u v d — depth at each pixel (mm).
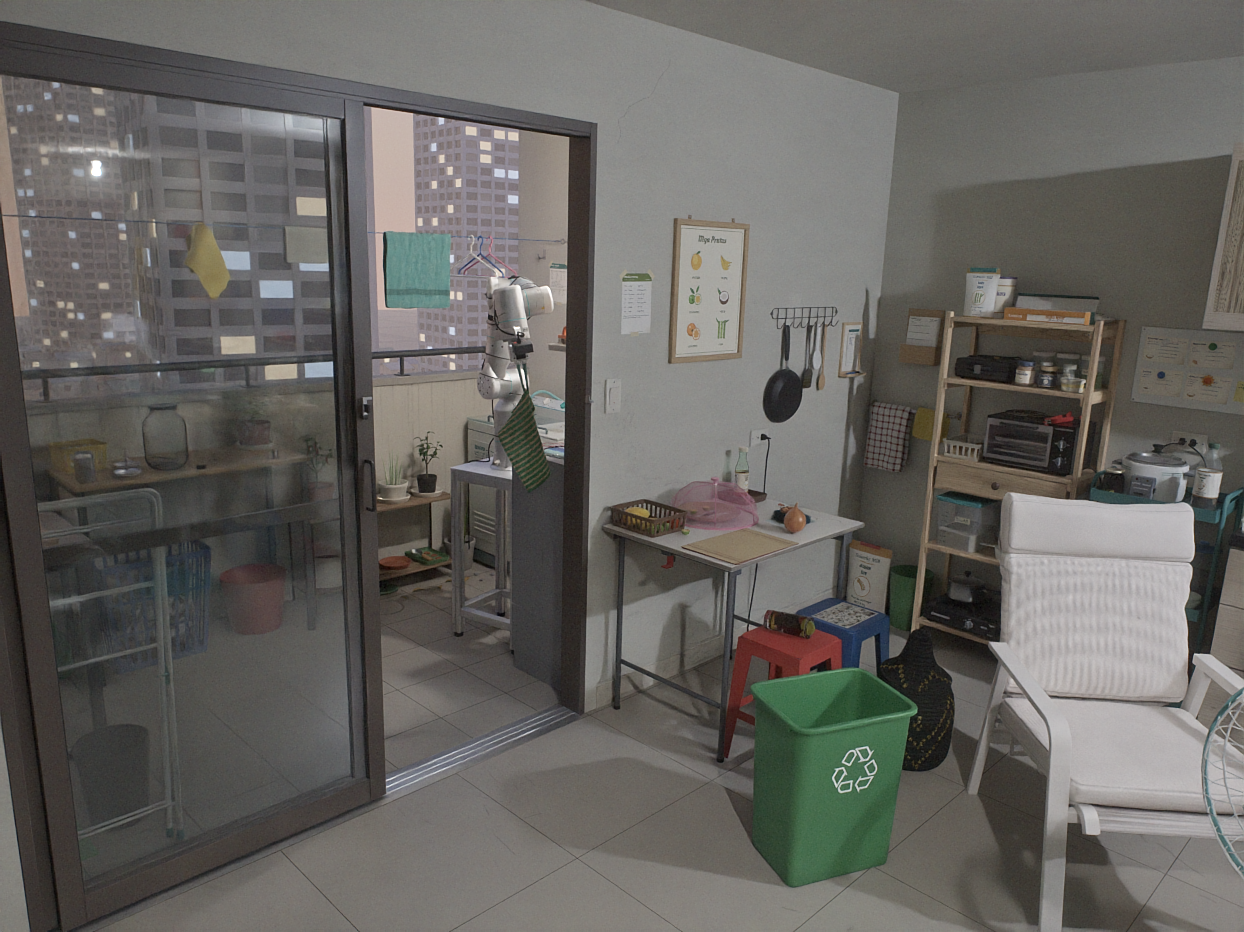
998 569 4200
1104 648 2787
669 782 3032
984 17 2899
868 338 4419
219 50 2145
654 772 3088
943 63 3570
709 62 3301
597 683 3496
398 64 2465
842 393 4345
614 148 3059
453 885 2505
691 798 2946
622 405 3312
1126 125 3578
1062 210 3787
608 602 3455
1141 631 2788
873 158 4161
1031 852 2729
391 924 2352
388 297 4180
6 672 2069
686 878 2564
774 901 2484
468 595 4627
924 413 4257
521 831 2749
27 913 2199
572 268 3124
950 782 3087
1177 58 3361
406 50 2473
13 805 2130
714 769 3118
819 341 4128
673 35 3152
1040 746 2528
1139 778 2320
